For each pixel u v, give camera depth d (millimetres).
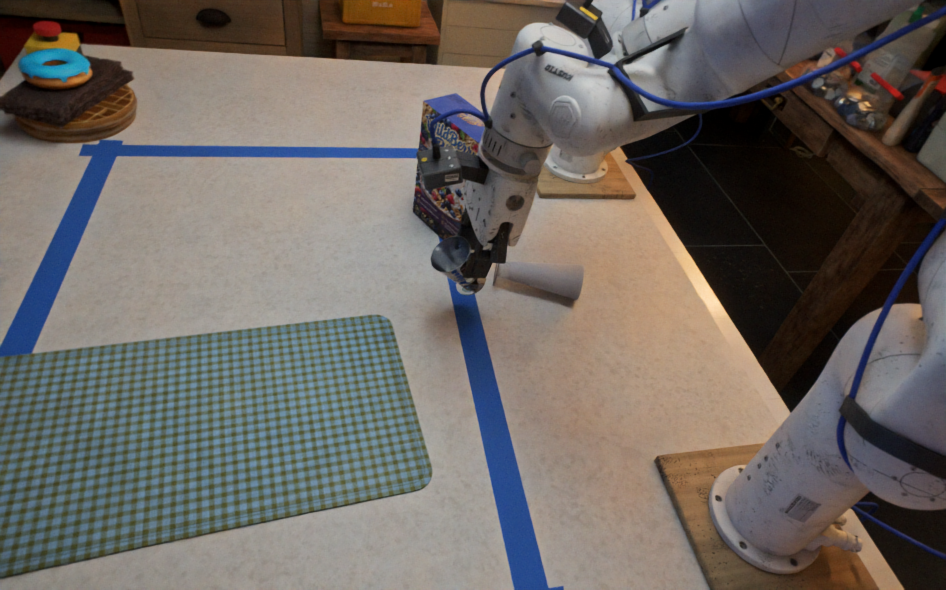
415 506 659
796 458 583
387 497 661
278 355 766
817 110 1552
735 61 455
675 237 1097
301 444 685
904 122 1381
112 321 766
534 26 598
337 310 840
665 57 595
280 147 1093
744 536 668
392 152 1138
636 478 728
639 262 1023
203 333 776
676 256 1057
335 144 1128
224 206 956
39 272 803
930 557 1552
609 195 1137
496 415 759
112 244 860
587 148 560
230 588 572
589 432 764
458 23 2687
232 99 1183
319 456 678
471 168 679
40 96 964
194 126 1098
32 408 663
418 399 758
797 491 593
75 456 633
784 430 605
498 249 716
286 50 2093
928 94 1351
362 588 591
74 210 896
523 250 996
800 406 590
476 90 1372
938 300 409
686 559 665
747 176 2804
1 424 645
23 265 807
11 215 868
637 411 800
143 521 599
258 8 1979
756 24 431
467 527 652
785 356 1735
